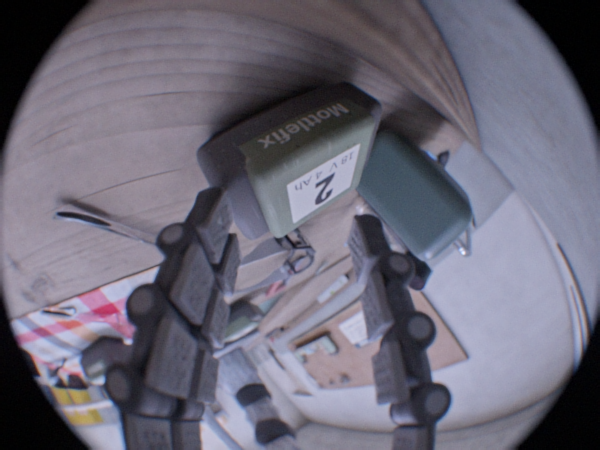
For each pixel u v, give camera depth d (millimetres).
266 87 120
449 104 77
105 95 57
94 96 52
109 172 89
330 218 394
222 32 73
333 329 1866
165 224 155
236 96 113
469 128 152
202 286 64
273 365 3765
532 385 457
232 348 603
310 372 2473
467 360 939
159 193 130
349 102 115
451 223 181
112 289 152
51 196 59
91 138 66
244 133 107
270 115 113
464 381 974
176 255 60
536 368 485
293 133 105
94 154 74
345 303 1707
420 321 58
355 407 2037
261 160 98
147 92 74
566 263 109
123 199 109
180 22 55
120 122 75
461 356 978
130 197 113
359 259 89
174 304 56
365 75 157
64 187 66
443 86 60
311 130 105
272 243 274
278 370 3726
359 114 110
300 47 106
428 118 314
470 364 945
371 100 118
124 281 159
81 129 57
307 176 115
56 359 108
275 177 100
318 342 1949
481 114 111
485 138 231
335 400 2320
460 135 609
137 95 71
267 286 496
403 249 348
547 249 540
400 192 212
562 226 79
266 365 3811
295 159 100
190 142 118
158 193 129
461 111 97
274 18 54
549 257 530
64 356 127
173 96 87
